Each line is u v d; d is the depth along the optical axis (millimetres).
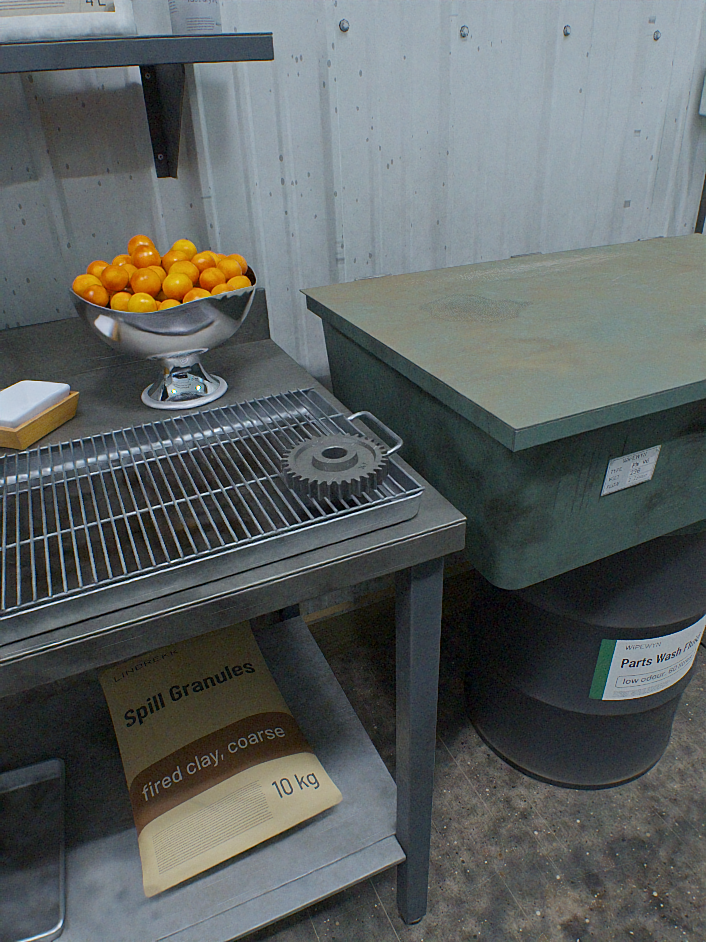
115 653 537
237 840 918
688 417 740
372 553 608
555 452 670
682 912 1065
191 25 774
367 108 1070
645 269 1104
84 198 958
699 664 1546
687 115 1345
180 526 637
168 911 891
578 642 1092
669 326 834
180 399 896
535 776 1298
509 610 1167
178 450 777
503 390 672
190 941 856
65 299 1012
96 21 706
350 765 1090
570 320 868
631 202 1390
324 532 593
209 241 1046
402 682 777
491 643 1256
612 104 1258
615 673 1106
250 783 959
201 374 917
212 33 717
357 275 1203
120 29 721
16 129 882
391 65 1053
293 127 1036
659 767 1312
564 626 1089
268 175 1055
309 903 899
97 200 967
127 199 984
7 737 1158
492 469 697
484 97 1140
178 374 897
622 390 661
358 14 996
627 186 1344
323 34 976
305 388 940
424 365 742
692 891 1094
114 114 924
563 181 1294
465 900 1107
